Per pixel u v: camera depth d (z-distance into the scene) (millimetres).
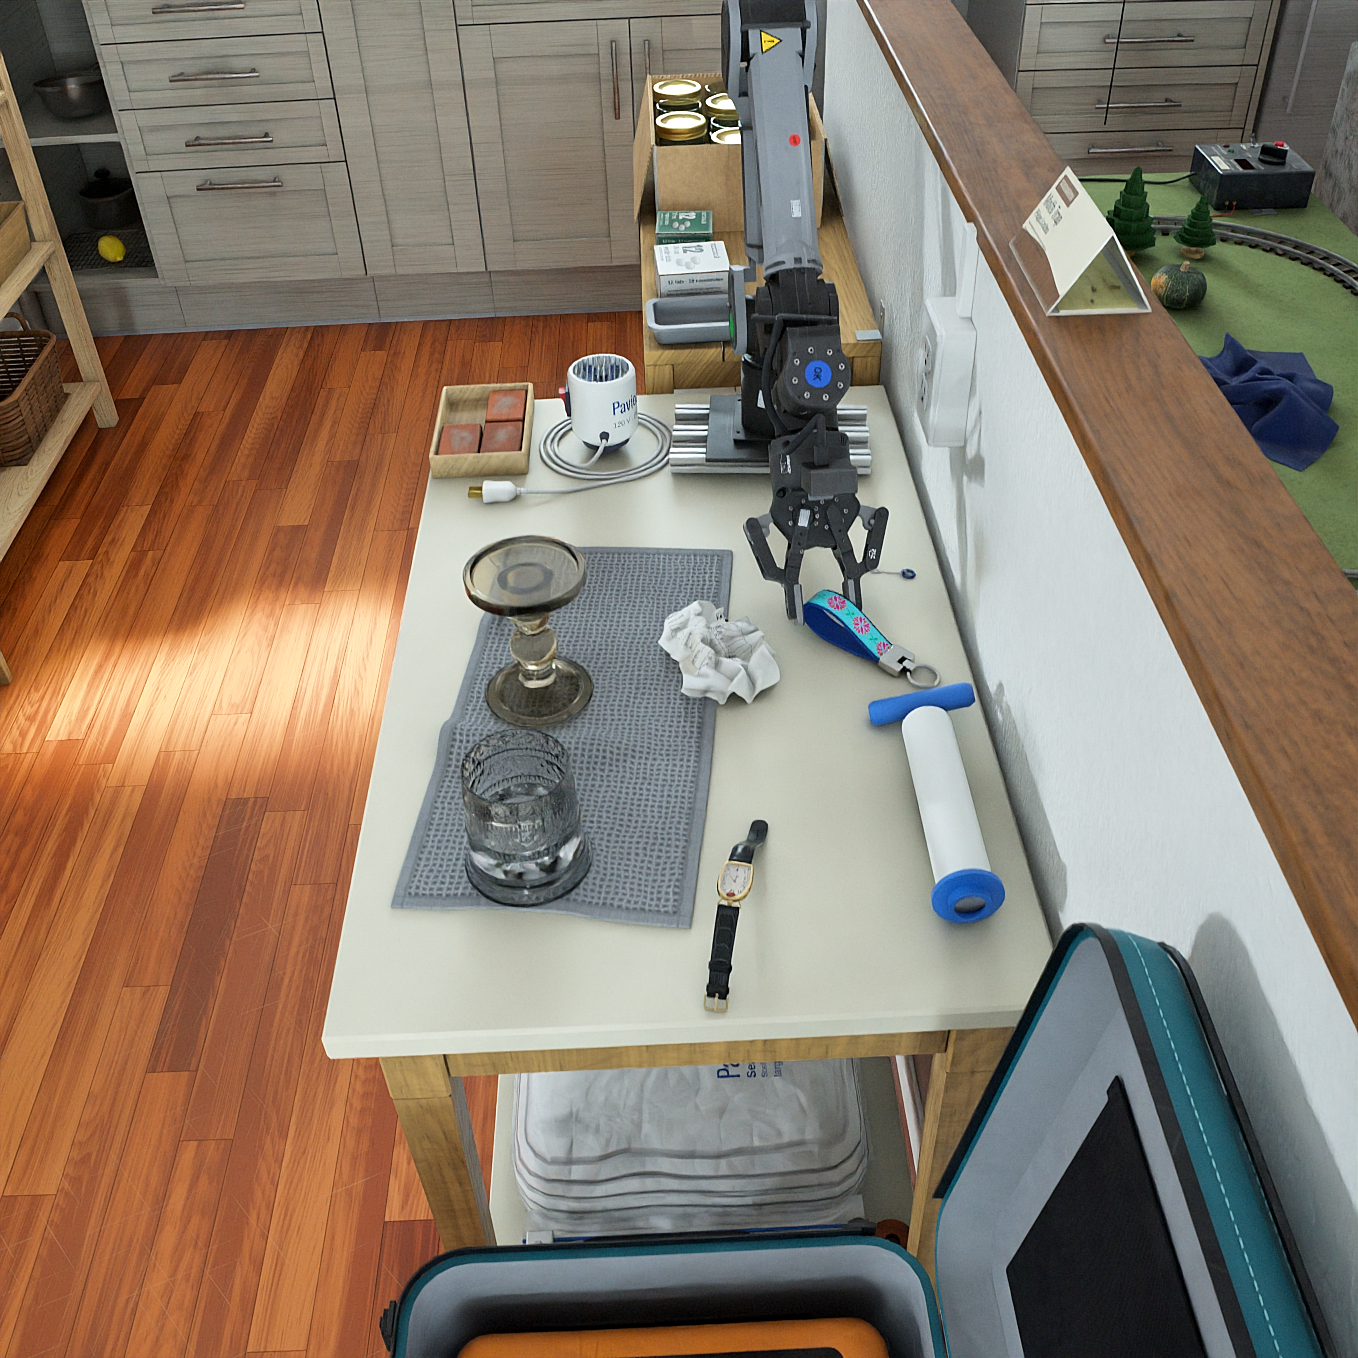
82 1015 1903
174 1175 1714
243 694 2415
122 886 2082
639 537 1415
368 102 3096
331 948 1983
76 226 3632
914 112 1417
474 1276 953
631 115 3131
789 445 1205
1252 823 674
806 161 1258
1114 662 876
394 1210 1673
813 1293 989
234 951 1983
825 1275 971
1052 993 763
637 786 1138
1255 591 764
